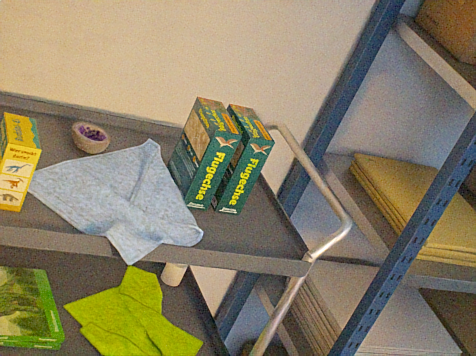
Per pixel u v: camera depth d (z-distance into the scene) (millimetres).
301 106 2206
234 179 1800
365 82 2228
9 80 1906
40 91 1945
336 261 2579
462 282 2003
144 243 1591
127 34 1934
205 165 1755
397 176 2221
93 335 1909
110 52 1946
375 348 2173
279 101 2175
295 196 2300
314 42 2107
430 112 2360
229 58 2055
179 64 2021
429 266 1994
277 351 2610
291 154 2286
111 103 2022
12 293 1897
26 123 1559
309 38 2096
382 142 2366
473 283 2019
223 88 2099
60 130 1862
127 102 2034
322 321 2246
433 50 1950
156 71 2012
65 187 1682
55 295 1992
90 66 1950
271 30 2049
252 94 2136
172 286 2195
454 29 1975
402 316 2332
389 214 2101
